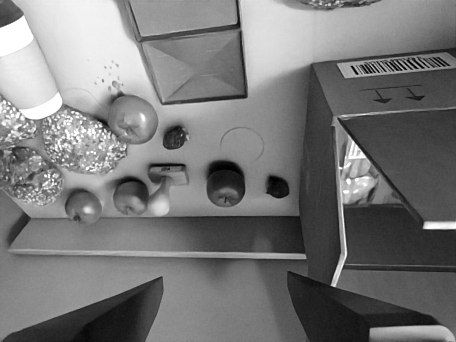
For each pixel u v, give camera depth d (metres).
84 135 0.316
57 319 0.093
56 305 0.396
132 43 0.265
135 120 0.277
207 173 0.382
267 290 0.367
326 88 0.218
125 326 0.112
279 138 0.328
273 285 0.371
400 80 0.210
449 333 0.080
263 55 0.261
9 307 0.404
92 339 0.091
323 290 0.115
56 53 0.280
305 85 0.278
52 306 0.395
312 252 0.274
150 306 0.137
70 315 0.097
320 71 0.243
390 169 0.120
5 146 0.358
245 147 0.343
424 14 0.225
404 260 0.320
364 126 0.168
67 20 0.256
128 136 0.291
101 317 0.096
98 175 0.409
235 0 0.224
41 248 0.455
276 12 0.234
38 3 0.248
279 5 0.230
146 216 0.473
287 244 0.393
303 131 0.317
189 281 0.393
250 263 0.400
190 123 0.325
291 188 0.387
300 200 0.381
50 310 0.391
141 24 0.239
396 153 0.132
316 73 0.242
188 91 0.292
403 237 0.342
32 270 0.448
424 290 0.297
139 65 0.280
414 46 0.242
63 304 0.395
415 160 0.124
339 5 0.209
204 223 0.444
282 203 0.412
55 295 0.408
